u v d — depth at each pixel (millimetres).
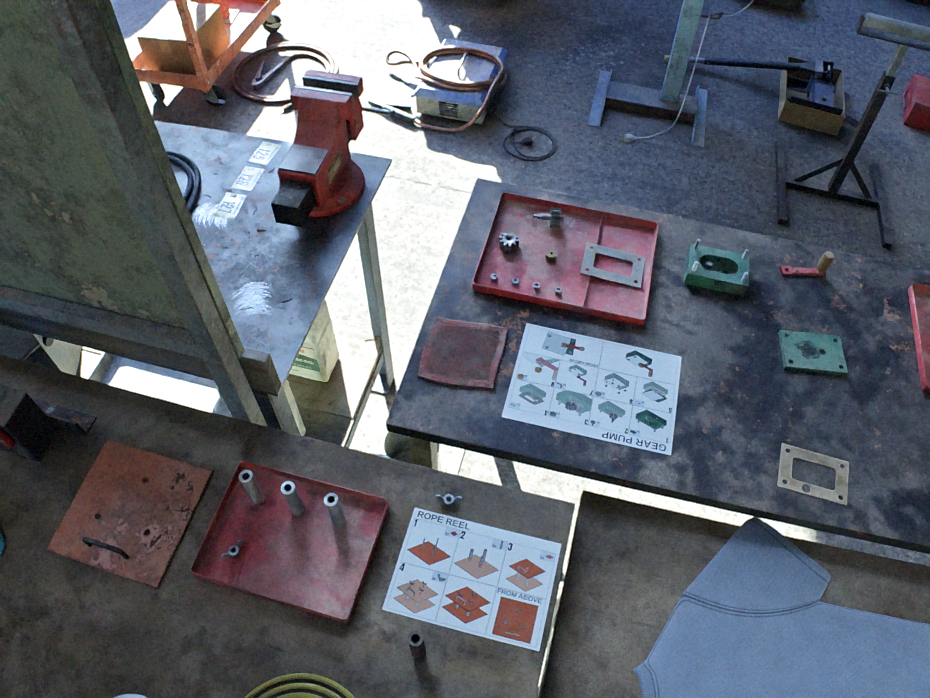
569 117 3091
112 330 1138
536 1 3678
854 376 1305
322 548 1111
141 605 1053
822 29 3612
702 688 1032
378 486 1175
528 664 1013
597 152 2956
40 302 1150
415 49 3394
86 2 634
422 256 2608
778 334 1360
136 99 749
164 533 1116
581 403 1269
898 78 3369
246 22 3305
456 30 3498
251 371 1221
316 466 1195
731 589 1120
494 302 1400
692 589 1121
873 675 1034
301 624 1043
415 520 1141
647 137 3004
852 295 1421
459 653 1022
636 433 1234
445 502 1150
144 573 1077
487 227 1517
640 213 1547
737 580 1128
